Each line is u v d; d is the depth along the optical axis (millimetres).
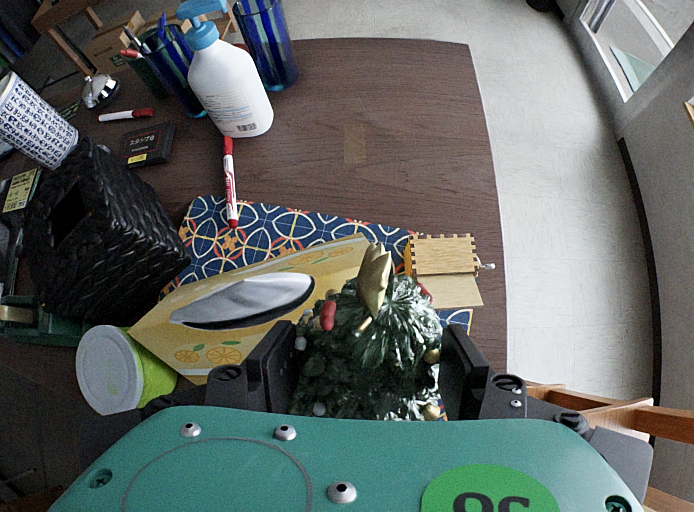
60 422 1128
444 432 54
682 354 882
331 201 366
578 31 1507
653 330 1102
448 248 289
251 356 96
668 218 1033
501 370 308
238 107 333
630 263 1199
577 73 1506
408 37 1596
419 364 109
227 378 87
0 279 357
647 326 1115
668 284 1030
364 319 95
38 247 220
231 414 59
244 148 393
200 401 81
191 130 408
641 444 51
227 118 352
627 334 1118
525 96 1456
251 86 316
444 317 324
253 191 375
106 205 224
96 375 248
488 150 375
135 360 250
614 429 358
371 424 58
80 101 456
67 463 1067
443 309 262
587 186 1308
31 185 400
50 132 359
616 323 1136
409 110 395
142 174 395
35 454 1068
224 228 362
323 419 60
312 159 382
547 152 1363
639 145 1191
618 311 1148
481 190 361
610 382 1072
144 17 1902
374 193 366
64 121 391
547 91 1465
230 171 371
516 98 1453
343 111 399
